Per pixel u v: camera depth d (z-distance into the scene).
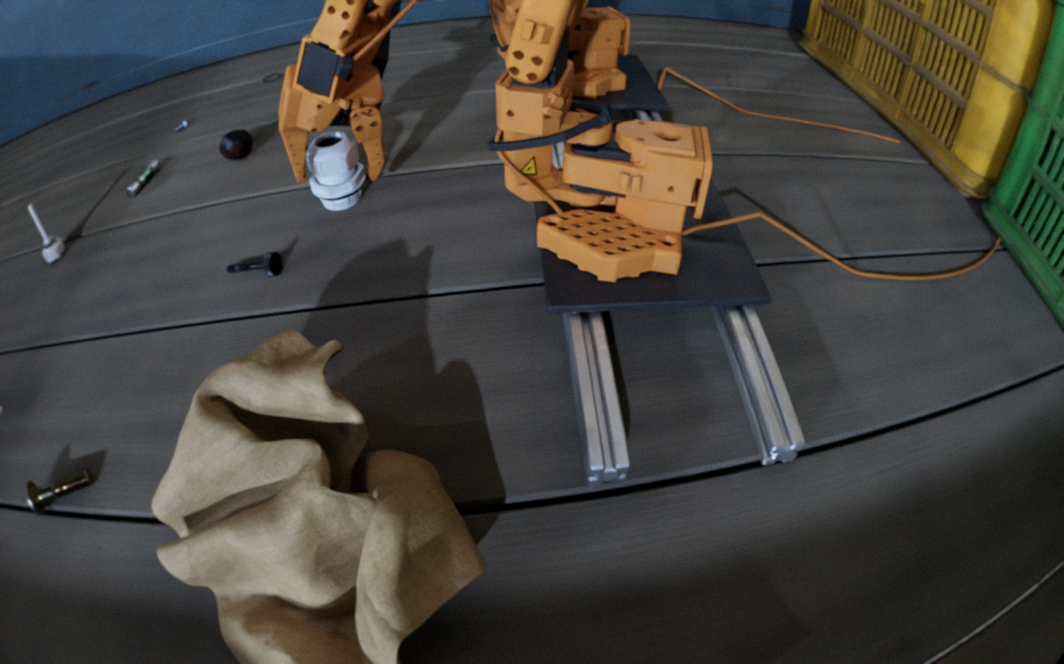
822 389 0.309
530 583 0.240
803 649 0.208
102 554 0.228
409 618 0.175
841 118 0.561
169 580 0.226
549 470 0.279
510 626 0.226
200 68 0.705
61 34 0.559
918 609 0.210
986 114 0.393
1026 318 0.348
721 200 0.388
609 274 0.327
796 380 0.314
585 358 0.301
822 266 0.382
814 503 0.260
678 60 0.642
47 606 0.197
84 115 0.658
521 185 0.340
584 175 0.324
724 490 0.269
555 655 0.216
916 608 0.211
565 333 0.335
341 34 0.272
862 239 0.407
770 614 0.223
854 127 0.548
